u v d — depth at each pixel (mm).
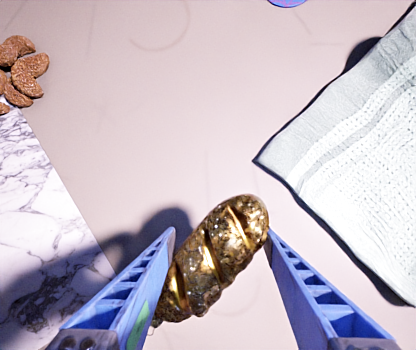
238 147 251
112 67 277
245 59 261
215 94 260
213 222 150
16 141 279
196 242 153
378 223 223
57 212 264
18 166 276
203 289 148
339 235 223
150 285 113
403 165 228
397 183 225
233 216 149
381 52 224
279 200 241
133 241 252
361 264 226
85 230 258
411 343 214
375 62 230
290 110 250
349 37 251
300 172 236
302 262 118
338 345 69
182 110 262
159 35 275
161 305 157
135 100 270
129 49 278
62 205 264
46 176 270
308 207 237
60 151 273
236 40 265
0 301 260
